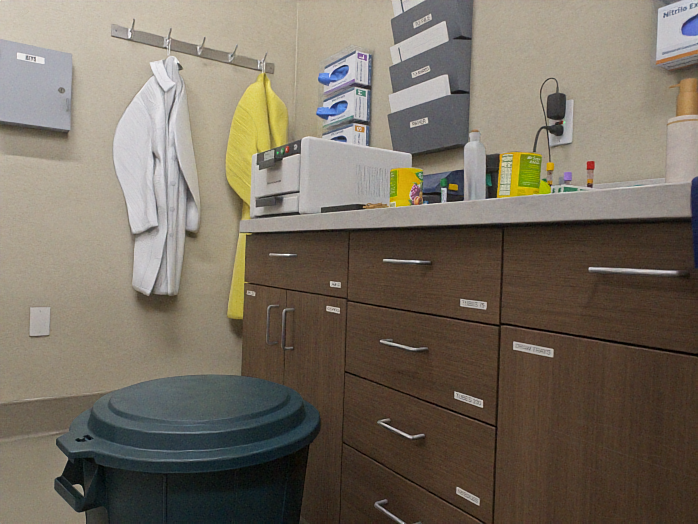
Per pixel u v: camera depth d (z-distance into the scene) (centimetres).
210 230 250.9
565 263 74.9
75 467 95.0
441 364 95.0
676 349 62.6
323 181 141.1
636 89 127.8
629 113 129.1
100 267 225.2
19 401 209.9
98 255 224.6
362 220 112.1
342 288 122.3
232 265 257.2
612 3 133.3
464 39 173.2
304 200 138.8
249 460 86.9
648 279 65.4
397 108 190.1
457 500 91.0
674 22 113.9
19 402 209.9
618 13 132.0
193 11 244.0
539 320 78.3
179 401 99.9
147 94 230.0
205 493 86.3
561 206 73.0
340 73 224.8
